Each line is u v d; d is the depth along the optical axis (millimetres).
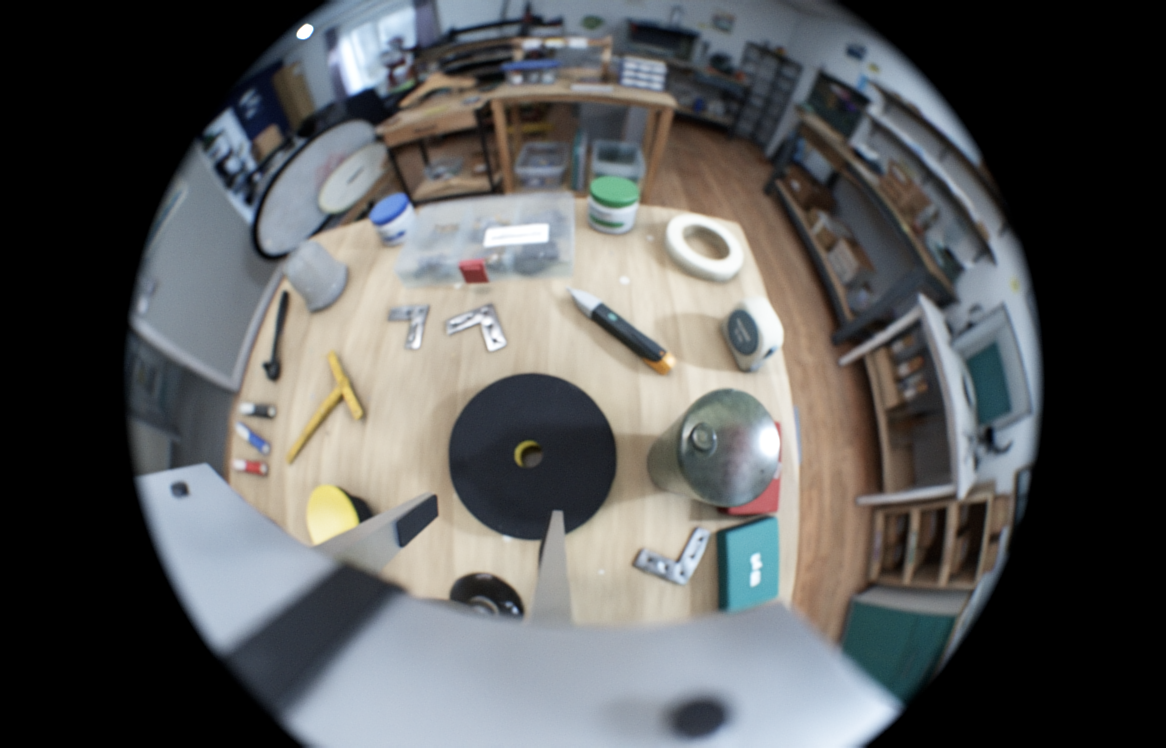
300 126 1340
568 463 240
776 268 1541
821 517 1024
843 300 1260
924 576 445
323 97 1283
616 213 335
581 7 1095
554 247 341
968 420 426
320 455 249
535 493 230
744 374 310
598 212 341
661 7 990
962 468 355
